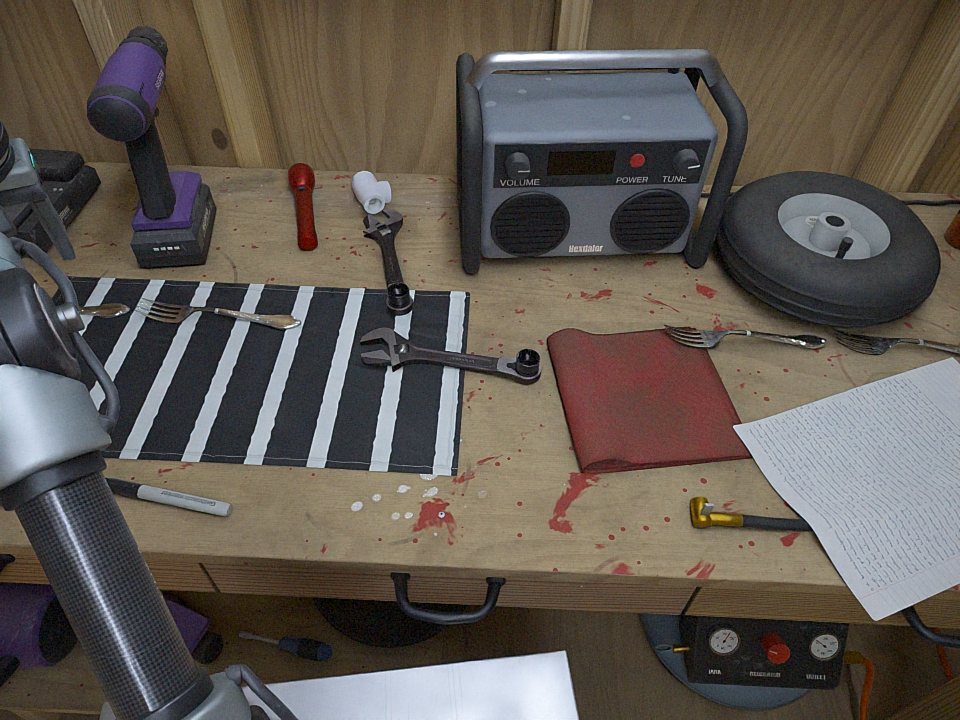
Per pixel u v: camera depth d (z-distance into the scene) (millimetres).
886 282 756
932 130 926
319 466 670
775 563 612
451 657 1420
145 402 719
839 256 806
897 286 758
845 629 1183
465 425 707
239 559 613
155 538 619
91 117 712
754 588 611
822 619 730
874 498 649
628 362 760
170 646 332
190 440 688
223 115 1053
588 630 1461
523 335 793
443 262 877
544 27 935
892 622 728
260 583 723
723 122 1026
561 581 688
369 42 960
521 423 710
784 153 1059
